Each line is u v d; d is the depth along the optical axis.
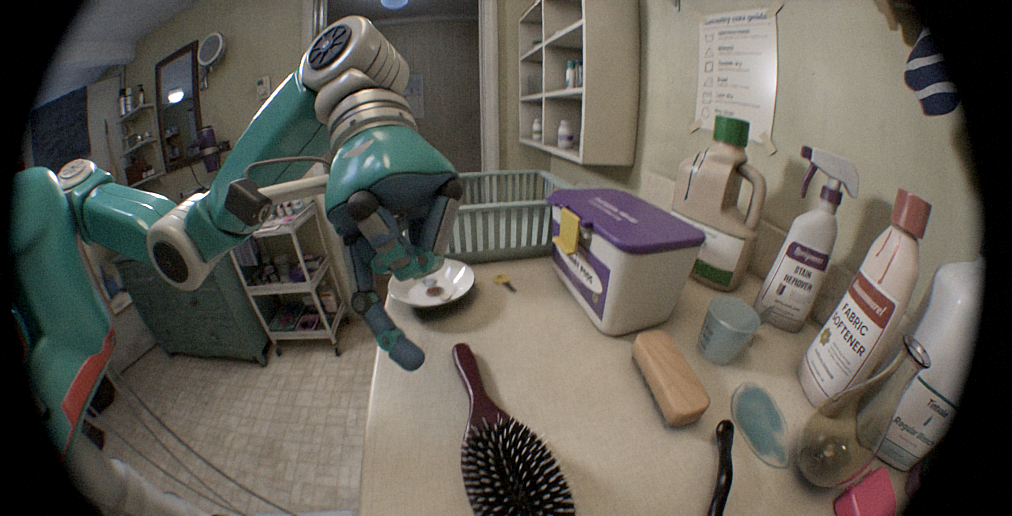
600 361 0.277
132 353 0.885
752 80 0.338
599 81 0.657
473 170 2.811
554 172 1.436
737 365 0.241
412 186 0.140
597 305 0.310
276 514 0.490
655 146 0.679
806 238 0.230
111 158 0.654
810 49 0.195
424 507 0.147
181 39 0.650
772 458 0.132
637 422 0.206
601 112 0.699
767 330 0.279
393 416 0.219
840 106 0.185
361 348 1.452
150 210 0.178
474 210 0.413
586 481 0.164
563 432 0.206
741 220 0.339
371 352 1.431
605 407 0.225
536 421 0.218
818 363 0.169
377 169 0.130
